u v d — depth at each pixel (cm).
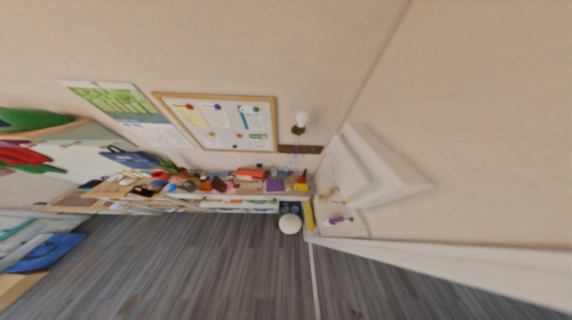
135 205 122.8
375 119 37.7
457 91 19.7
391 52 33.0
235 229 144.8
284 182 96.1
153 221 148.2
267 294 105.2
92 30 33.1
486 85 16.9
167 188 87.3
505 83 15.4
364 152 32.1
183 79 43.4
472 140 17.9
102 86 45.2
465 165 18.4
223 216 156.3
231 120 57.4
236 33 33.2
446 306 104.0
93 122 59.1
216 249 128.8
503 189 15.1
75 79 43.8
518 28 14.7
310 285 110.6
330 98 48.7
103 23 32.0
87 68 40.8
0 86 46.3
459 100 19.4
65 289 102.9
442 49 22.0
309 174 110.0
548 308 105.4
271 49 36.0
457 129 19.5
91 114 56.8
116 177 105.2
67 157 90.3
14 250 104.0
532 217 13.3
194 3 29.0
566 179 11.8
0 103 52.5
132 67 40.4
